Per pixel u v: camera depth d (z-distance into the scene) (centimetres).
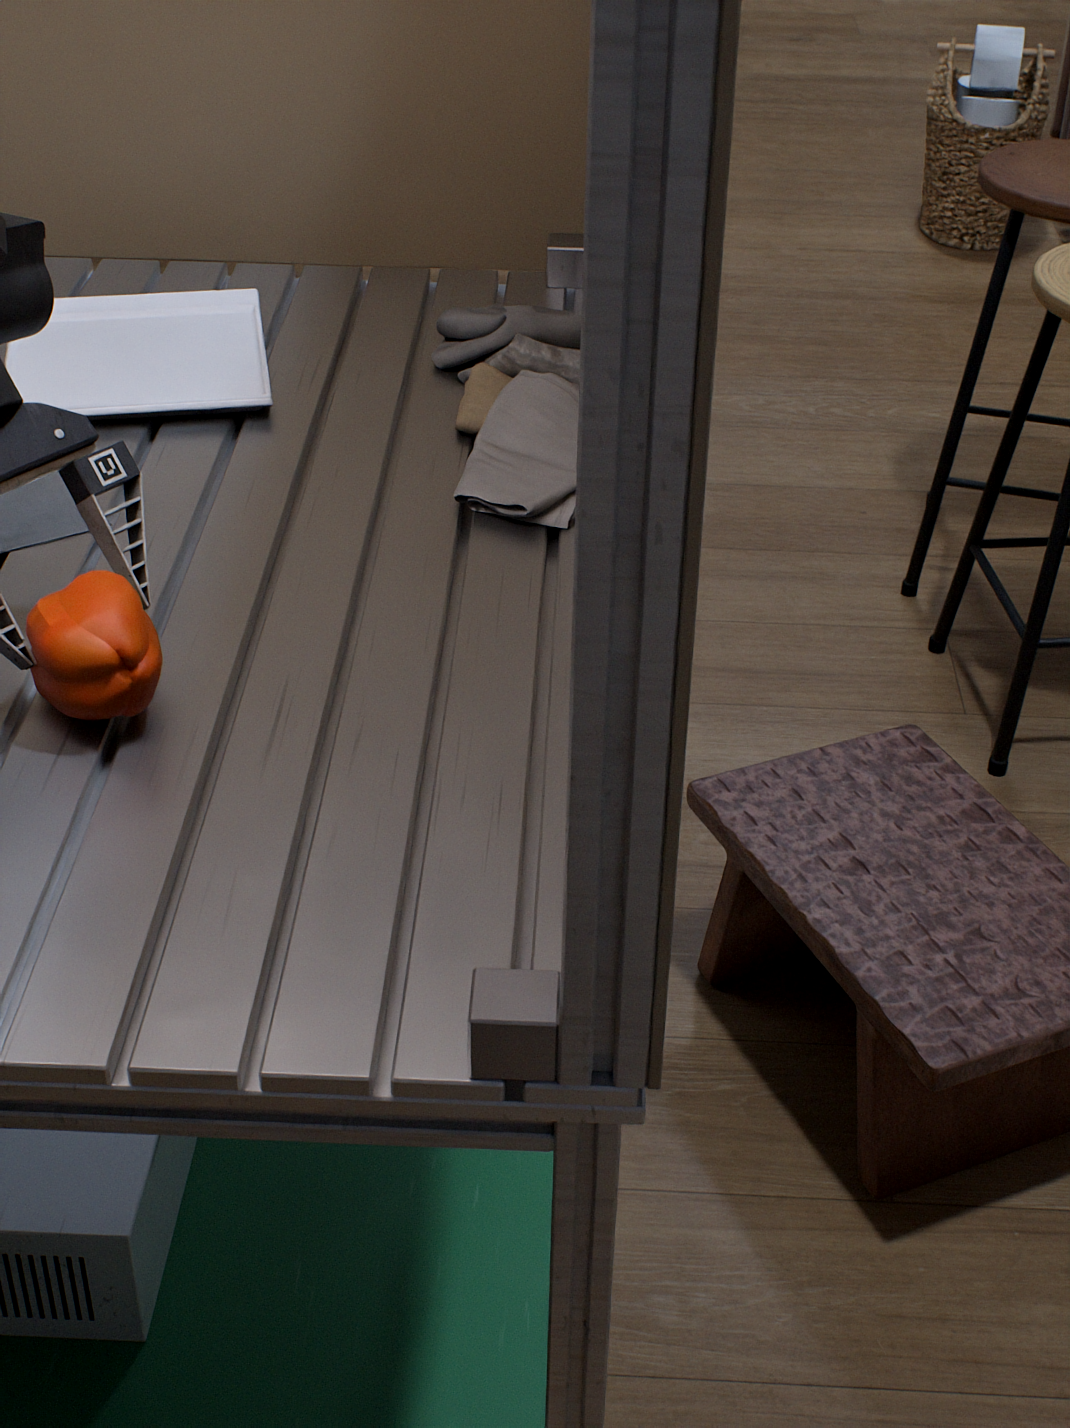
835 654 284.2
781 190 455.2
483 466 130.9
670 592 70.2
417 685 111.3
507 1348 154.2
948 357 375.3
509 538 126.0
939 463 288.1
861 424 349.6
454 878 96.7
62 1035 86.9
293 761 104.8
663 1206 195.9
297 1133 88.5
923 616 293.7
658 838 76.6
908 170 468.9
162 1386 150.7
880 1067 190.2
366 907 94.7
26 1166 152.7
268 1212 165.4
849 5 600.6
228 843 98.7
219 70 156.9
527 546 125.2
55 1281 150.2
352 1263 161.0
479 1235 163.7
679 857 243.5
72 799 101.6
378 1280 159.6
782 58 549.4
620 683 73.6
